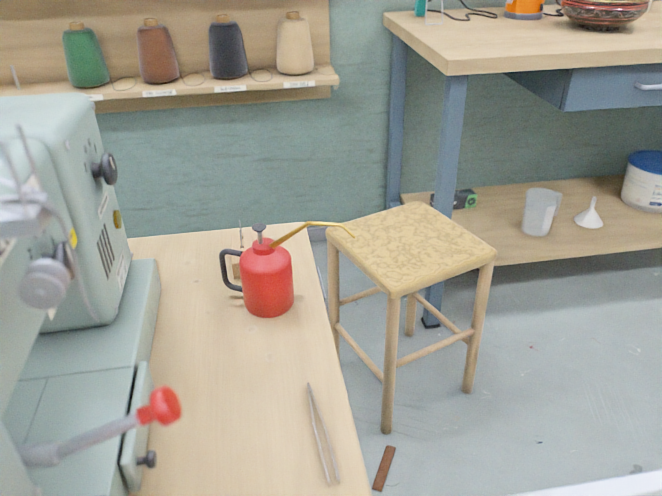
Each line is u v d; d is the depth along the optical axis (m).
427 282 1.257
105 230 0.576
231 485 0.483
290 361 0.611
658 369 1.673
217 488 0.480
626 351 1.741
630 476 0.451
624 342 1.776
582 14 1.525
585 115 2.212
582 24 1.577
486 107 2.122
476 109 2.119
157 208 2.123
